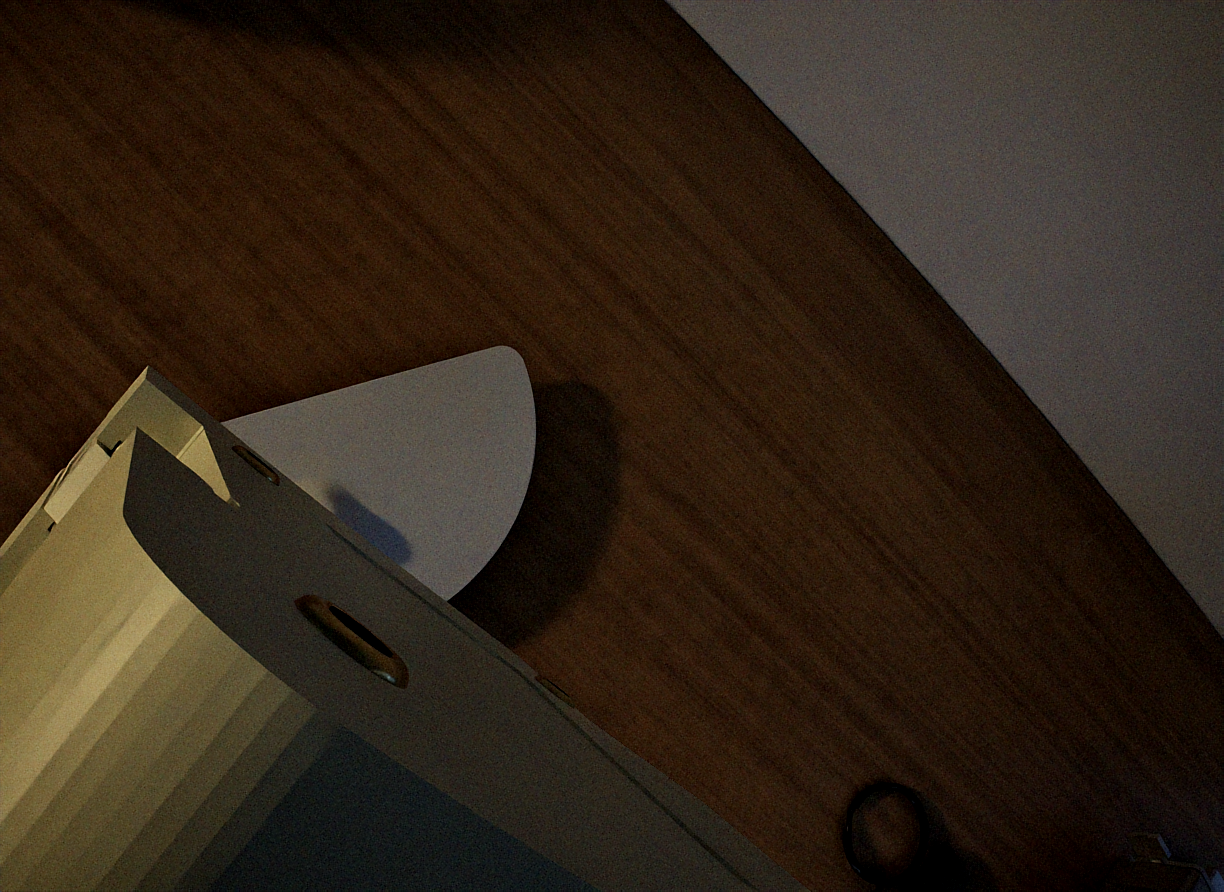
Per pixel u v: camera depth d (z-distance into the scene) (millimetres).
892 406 274
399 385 212
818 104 268
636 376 245
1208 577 303
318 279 219
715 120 270
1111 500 304
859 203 286
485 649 89
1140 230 234
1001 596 278
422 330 226
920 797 254
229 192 214
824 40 252
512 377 223
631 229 252
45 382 192
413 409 212
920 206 273
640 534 237
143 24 213
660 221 256
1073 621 288
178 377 203
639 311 249
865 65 250
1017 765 269
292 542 50
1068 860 271
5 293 192
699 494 245
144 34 213
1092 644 289
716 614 241
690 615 238
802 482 258
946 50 232
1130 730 290
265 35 224
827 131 273
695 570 241
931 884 244
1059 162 235
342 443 205
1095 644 290
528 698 73
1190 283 235
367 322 221
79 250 199
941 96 243
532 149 246
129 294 202
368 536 203
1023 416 294
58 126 202
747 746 238
